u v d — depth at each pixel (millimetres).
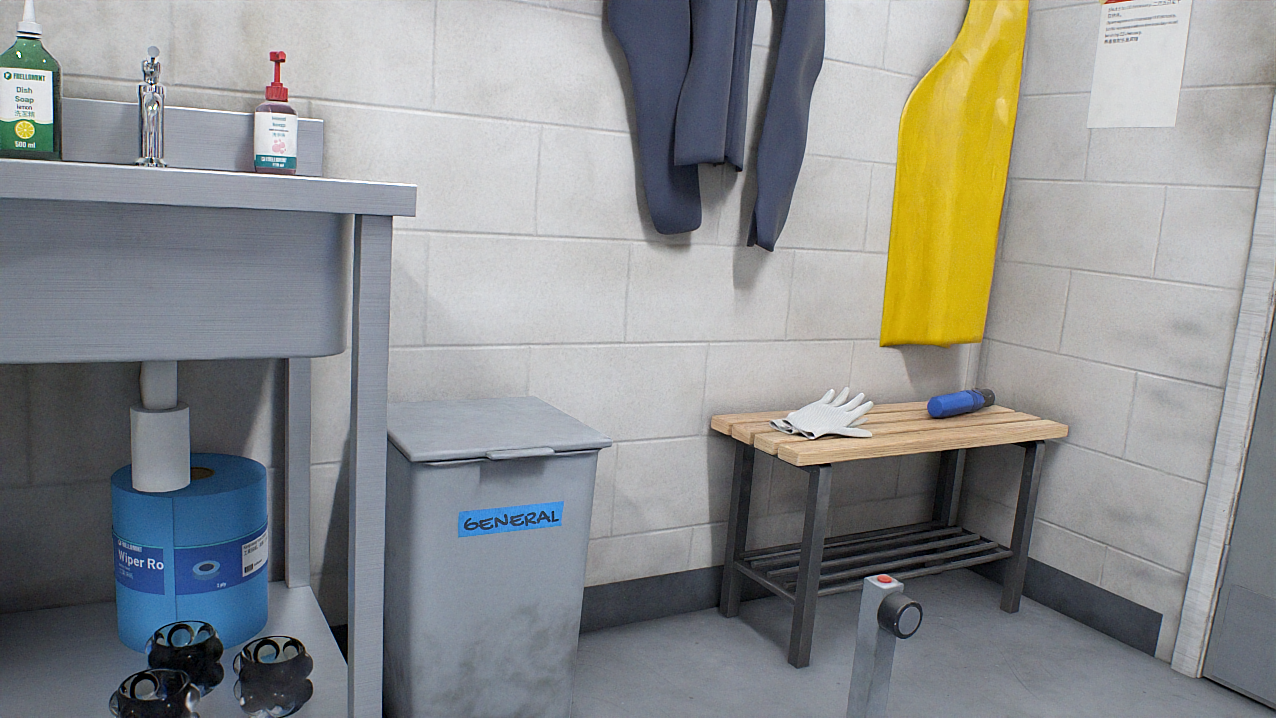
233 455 1411
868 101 1988
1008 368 2247
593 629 1886
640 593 1929
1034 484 2058
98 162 1288
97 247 892
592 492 1432
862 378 2132
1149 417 1931
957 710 1668
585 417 1784
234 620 1289
